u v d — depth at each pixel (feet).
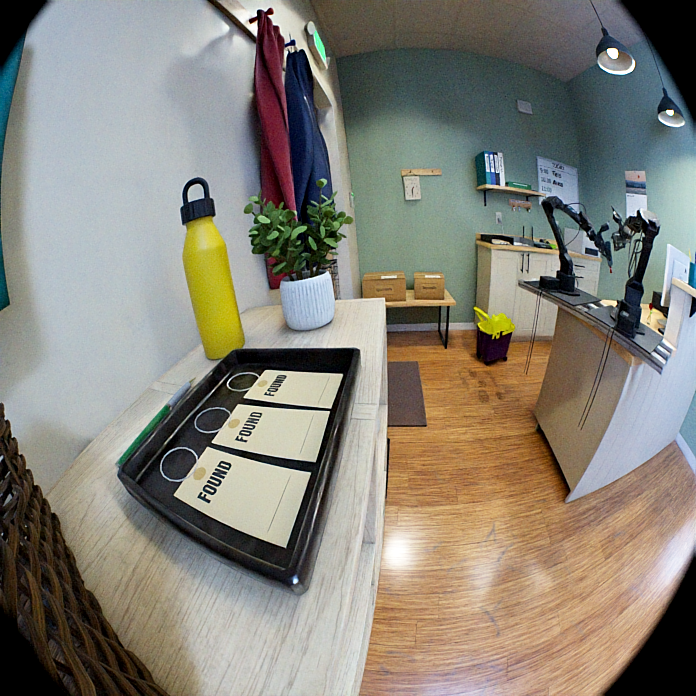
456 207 6.703
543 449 3.157
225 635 0.186
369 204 7.428
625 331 1.245
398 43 4.587
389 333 8.757
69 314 0.505
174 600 0.214
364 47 4.928
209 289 0.926
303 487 0.430
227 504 0.396
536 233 6.048
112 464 0.470
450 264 7.467
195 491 0.417
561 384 2.814
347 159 6.772
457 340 7.512
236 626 0.204
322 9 3.123
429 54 4.693
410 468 3.830
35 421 0.308
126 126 0.600
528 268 5.470
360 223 7.744
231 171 1.528
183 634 0.165
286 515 0.377
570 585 1.028
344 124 6.518
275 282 2.089
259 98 1.393
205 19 0.757
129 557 0.253
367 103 6.047
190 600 0.224
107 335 0.703
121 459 0.460
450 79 4.926
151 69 0.589
